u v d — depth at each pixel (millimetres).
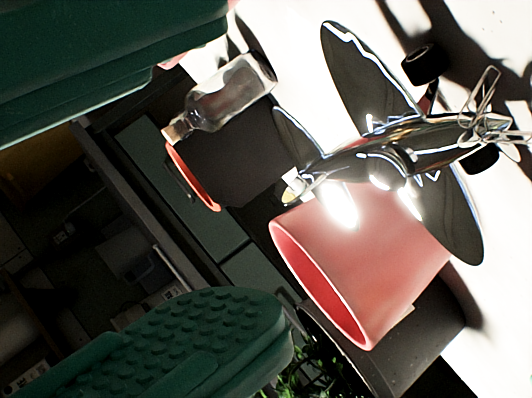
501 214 577
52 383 165
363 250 623
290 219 643
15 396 161
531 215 540
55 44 130
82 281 3398
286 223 640
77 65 133
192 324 179
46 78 129
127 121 3273
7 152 3084
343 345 743
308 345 787
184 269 2665
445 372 2910
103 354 173
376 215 633
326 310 710
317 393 780
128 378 165
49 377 165
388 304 633
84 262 3427
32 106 128
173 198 2795
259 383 172
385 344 751
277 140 871
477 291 714
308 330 844
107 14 137
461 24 465
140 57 144
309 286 715
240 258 2690
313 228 630
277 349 175
